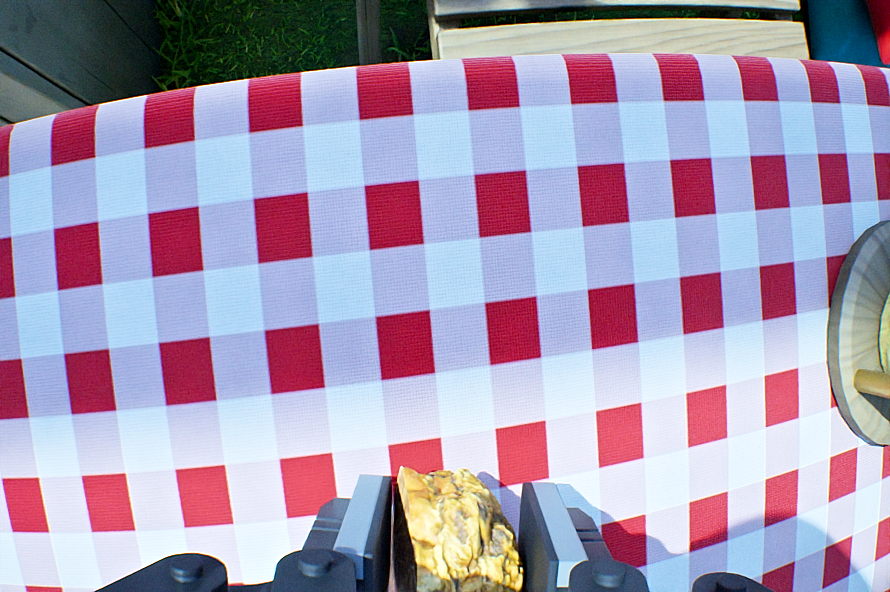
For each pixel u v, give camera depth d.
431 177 0.138
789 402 0.153
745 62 0.151
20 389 0.123
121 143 0.127
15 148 0.122
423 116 0.137
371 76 0.136
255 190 0.132
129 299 0.128
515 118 0.140
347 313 0.135
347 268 0.135
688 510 0.149
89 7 0.554
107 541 0.127
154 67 0.783
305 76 0.135
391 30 0.838
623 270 0.145
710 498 0.150
